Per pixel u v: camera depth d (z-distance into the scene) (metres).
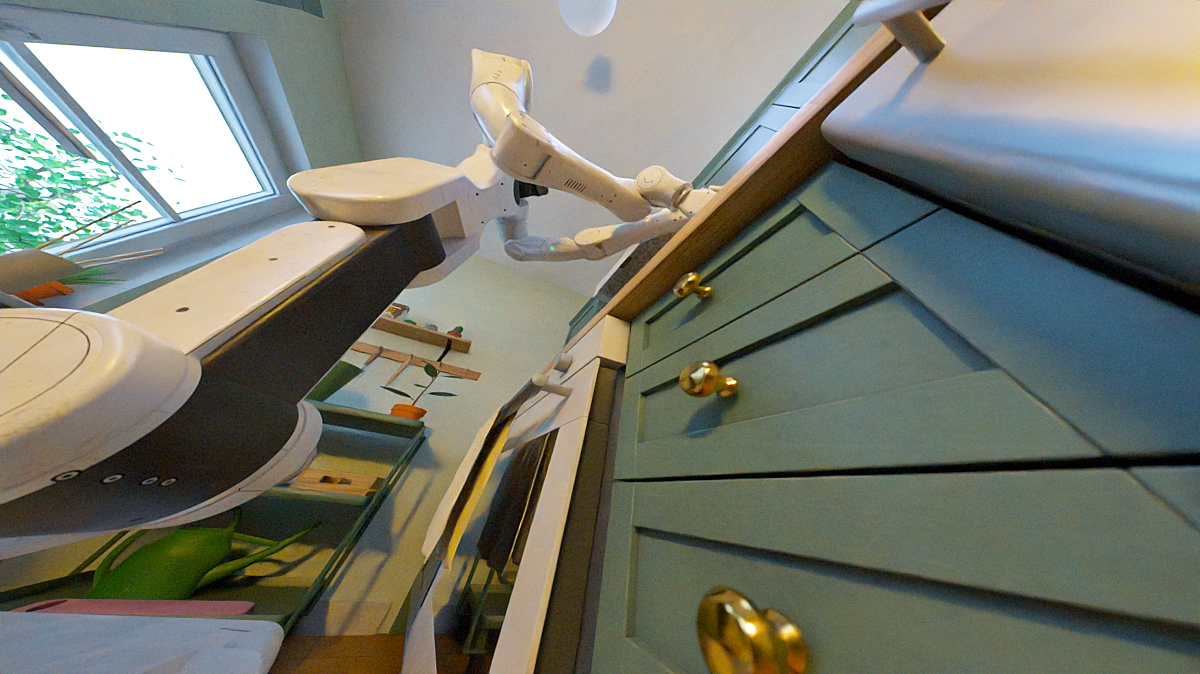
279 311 0.256
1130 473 0.068
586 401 0.307
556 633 0.189
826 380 0.147
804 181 0.236
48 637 0.230
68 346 0.161
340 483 1.182
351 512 1.142
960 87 0.115
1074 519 0.071
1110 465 0.077
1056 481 0.075
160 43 0.965
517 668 0.172
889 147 0.136
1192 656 0.058
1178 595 0.058
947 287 0.117
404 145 1.751
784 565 0.123
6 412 0.133
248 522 1.014
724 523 0.148
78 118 0.912
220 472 0.218
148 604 0.670
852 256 0.164
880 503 0.102
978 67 0.113
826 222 0.192
